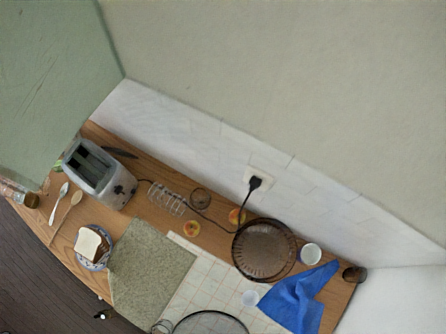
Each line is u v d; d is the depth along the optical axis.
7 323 1.320
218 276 0.809
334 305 0.776
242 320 0.752
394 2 0.133
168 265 0.809
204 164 0.708
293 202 0.606
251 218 0.893
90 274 0.773
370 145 0.299
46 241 0.797
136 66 0.432
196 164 0.747
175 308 0.756
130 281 0.777
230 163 0.599
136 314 0.730
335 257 0.848
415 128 0.223
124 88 0.528
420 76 0.169
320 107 0.296
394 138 0.259
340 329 0.717
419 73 0.168
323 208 0.540
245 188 0.704
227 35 0.268
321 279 0.809
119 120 0.774
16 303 1.378
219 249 0.846
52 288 1.467
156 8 0.270
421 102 0.191
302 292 0.757
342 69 0.226
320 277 0.811
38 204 0.829
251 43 0.262
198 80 0.382
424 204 0.318
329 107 0.287
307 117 0.327
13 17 0.200
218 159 0.617
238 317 0.756
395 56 0.172
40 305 1.396
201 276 0.806
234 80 0.339
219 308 0.766
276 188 0.585
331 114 0.295
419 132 0.223
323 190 0.466
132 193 0.859
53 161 0.390
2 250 1.523
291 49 0.241
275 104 0.340
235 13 0.231
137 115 0.642
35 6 0.212
